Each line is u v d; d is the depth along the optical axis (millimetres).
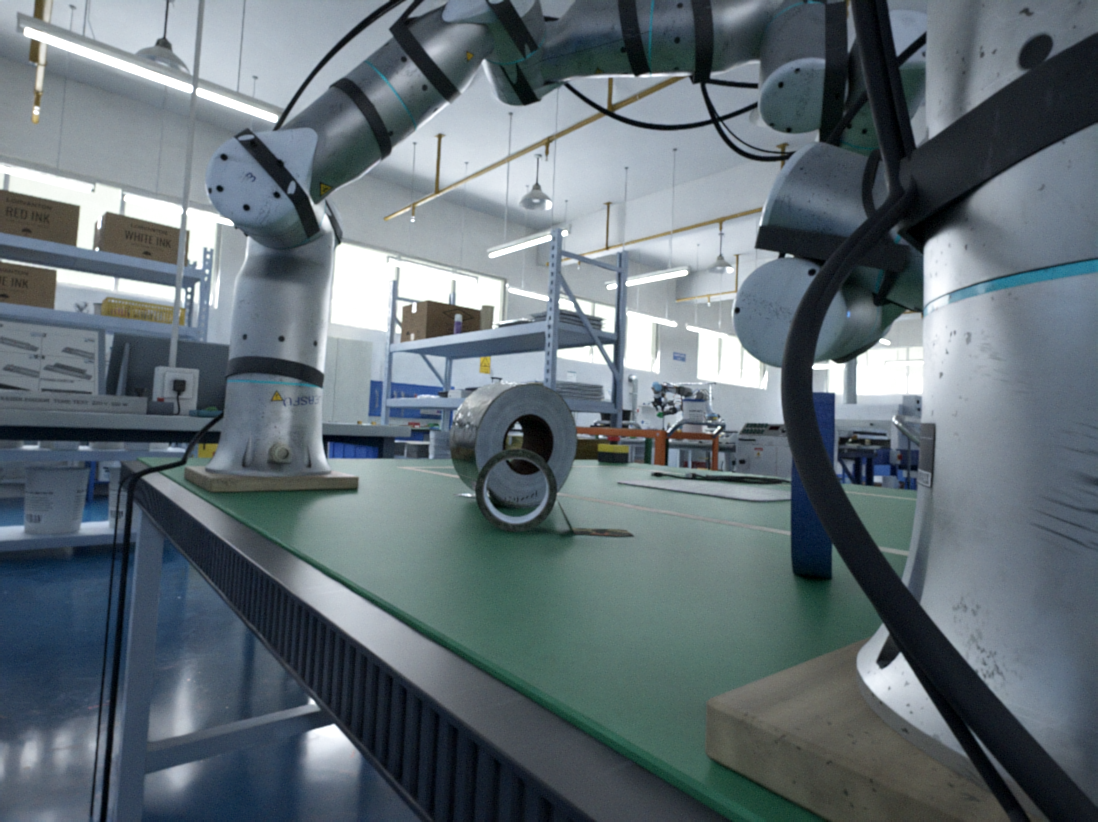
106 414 1495
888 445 8939
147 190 6569
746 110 869
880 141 197
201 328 4005
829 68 696
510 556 451
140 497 895
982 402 165
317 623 314
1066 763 130
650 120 6388
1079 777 128
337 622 296
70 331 1980
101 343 2016
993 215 165
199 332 3993
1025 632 146
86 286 6229
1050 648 141
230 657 2224
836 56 693
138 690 1175
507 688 230
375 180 8232
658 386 5349
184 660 2178
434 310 4576
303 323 828
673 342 12434
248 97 3584
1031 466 151
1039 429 150
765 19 782
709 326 13268
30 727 1677
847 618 332
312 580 370
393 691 244
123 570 750
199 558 552
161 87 6188
